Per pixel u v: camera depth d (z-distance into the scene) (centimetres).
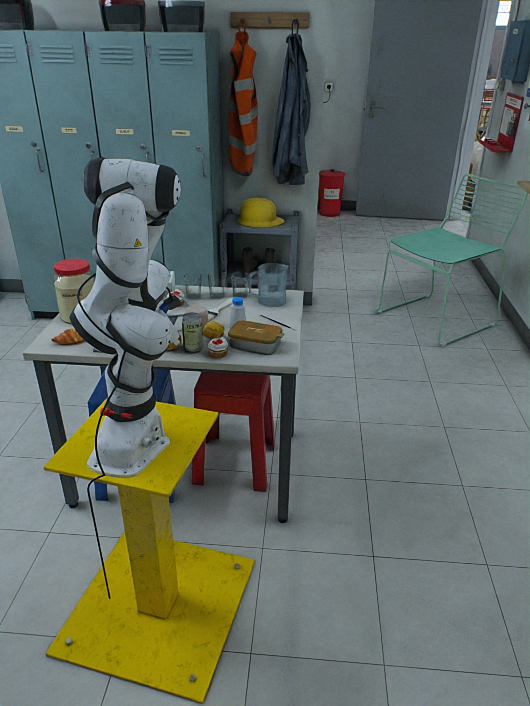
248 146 319.8
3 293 396.8
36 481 233.5
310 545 206.0
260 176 344.3
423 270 443.1
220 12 302.8
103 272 123.7
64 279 201.0
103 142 300.7
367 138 532.5
